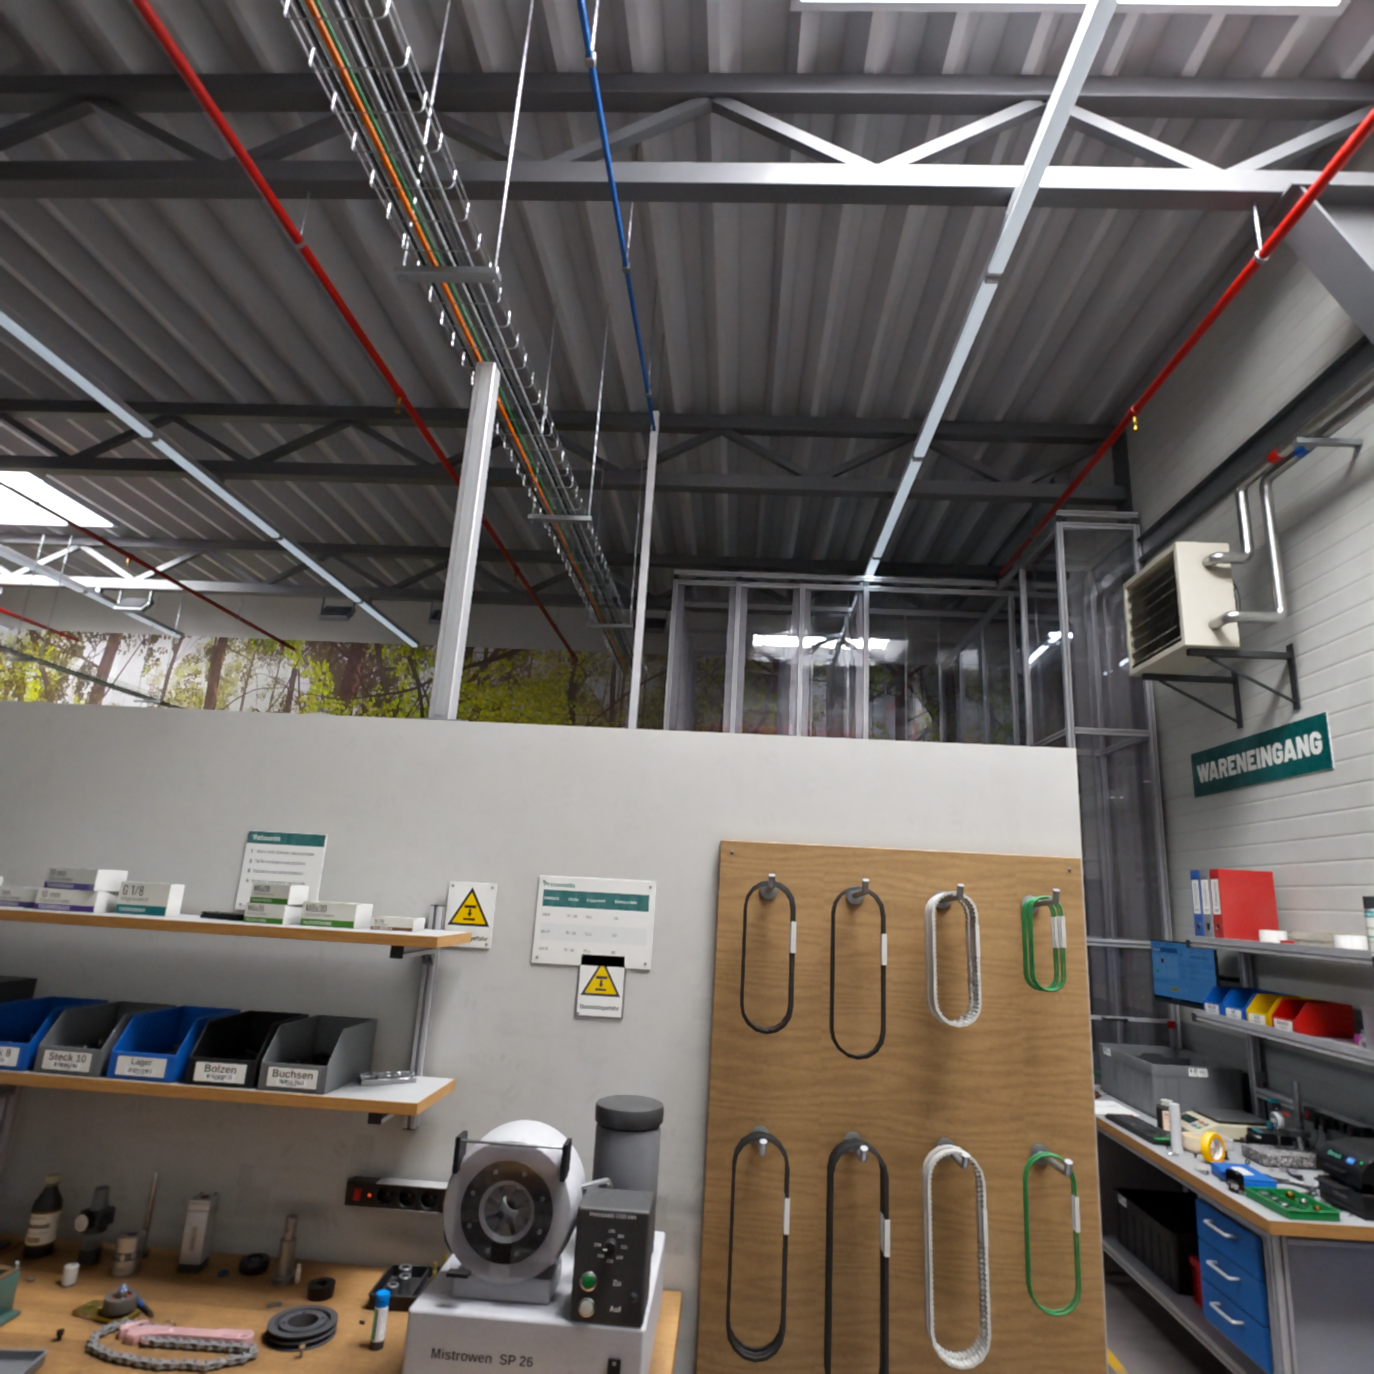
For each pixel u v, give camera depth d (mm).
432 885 2166
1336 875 3445
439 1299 1501
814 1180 1943
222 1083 1812
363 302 4954
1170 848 4790
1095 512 5344
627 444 6528
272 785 2248
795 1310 1880
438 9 3329
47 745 2301
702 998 2071
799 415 5959
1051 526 5424
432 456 6848
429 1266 1897
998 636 9616
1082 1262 1880
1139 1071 4055
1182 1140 3388
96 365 5716
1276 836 3845
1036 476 5622
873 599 9466
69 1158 2037
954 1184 1929
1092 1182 1919
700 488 5707
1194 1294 3611
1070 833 2133
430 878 2170
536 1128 1634
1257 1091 3823
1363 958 2881
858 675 6452
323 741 2272
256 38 3344
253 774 2258
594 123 3739
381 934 1867
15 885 2209
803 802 2180
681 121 3404
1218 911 3777
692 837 2169
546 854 2173
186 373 5732
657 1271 1673
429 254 2197
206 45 3449
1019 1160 1936
